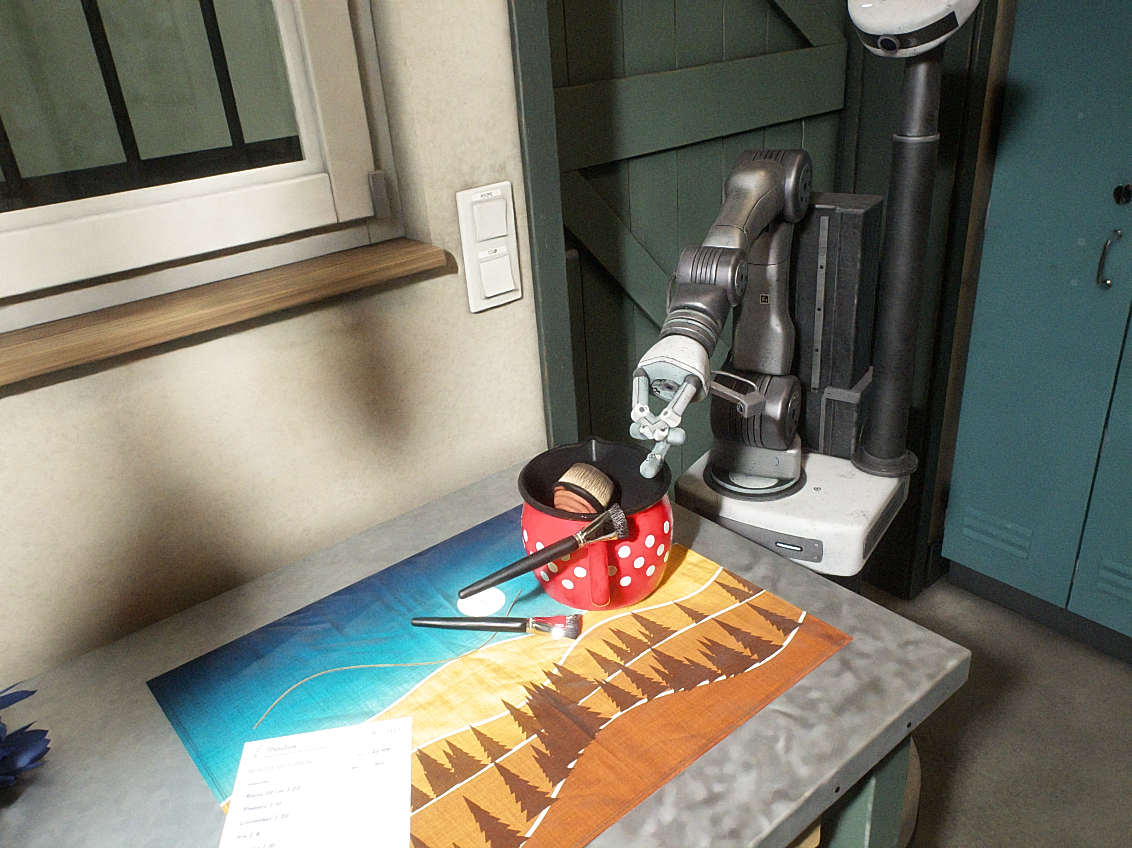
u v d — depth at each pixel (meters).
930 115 1.062
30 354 0.821
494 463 1.252
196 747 0.809
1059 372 1.858
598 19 1.469
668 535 0.925
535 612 0.946
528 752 0.774
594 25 1.467
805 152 1.106
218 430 0.983
